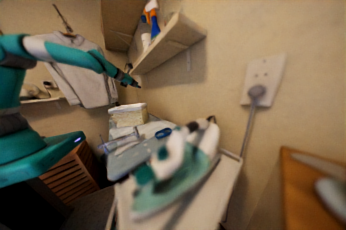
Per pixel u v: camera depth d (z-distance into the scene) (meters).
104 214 0.590
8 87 0.277
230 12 0.255
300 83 0.197
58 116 0.908
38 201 0.477
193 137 0.262
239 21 0.245
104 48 1.034
